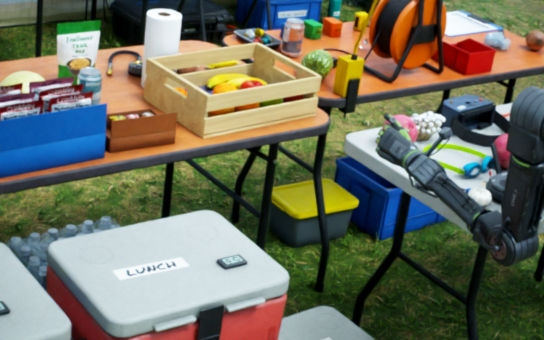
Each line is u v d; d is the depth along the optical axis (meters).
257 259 2.417
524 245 2.226
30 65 3.138
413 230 4.075
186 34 5.575
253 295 2.312
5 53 5.247
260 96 2.880
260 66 3.193
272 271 2.377
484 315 3.576
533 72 3.723
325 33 3.758
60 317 2.058
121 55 3.308
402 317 3.489
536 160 2.087
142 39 5.289
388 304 3.540
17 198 3.911
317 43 3.653
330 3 6.157
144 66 3.053
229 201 4.071
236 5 6.454
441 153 2.922
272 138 2.898
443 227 4.129
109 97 2.989
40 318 2.046
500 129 3.142
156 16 2.985
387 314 3.510
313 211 3.771
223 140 2.818
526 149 2.091
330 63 3.290
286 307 3.473
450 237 4.027
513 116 2.093
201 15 5.036
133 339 2.168
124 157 2.650
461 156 2.921
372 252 3.879
